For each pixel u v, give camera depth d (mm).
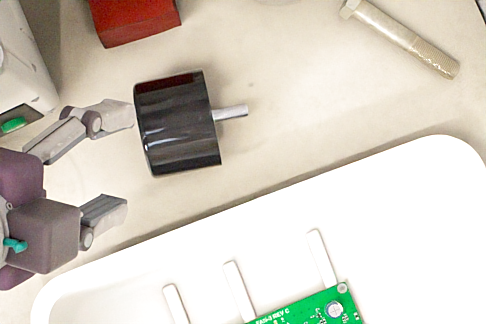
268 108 652
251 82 650
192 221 653
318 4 650
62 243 408
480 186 620
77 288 608
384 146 659
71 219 410
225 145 652
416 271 663
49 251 400
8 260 406
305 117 654
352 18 652
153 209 651
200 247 630
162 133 590
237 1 646
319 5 650
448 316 667
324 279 654
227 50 648
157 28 627
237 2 646
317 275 658
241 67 649
